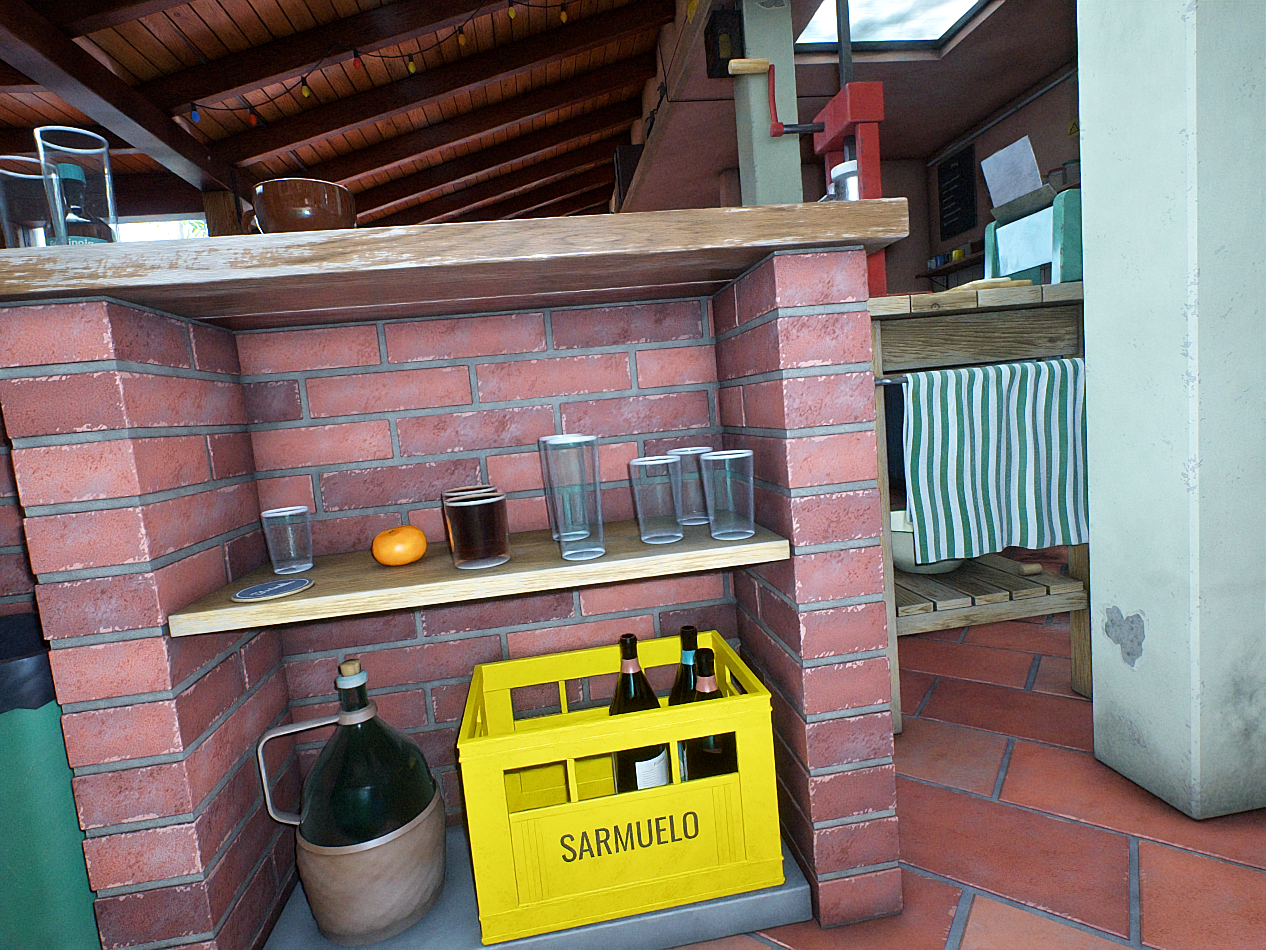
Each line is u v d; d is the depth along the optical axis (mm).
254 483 969
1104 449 1068
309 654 1017
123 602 701
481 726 966
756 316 844
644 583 1075
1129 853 937
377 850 823
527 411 1027
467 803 795
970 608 1313
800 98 3386
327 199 719
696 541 844
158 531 722
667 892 844
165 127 2961
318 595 746
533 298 926
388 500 1010
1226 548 942
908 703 1426
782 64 2479
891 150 4270
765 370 828
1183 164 893
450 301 889
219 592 809
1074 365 1214
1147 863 911
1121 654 1076
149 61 2869
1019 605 1327
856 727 828
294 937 857
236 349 954
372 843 822
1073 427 1220
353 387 989
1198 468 924
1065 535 1244
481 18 3452
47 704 747
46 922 764
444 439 1014
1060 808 1041
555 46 3808
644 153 4052
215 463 858
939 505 1203
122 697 713
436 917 869
